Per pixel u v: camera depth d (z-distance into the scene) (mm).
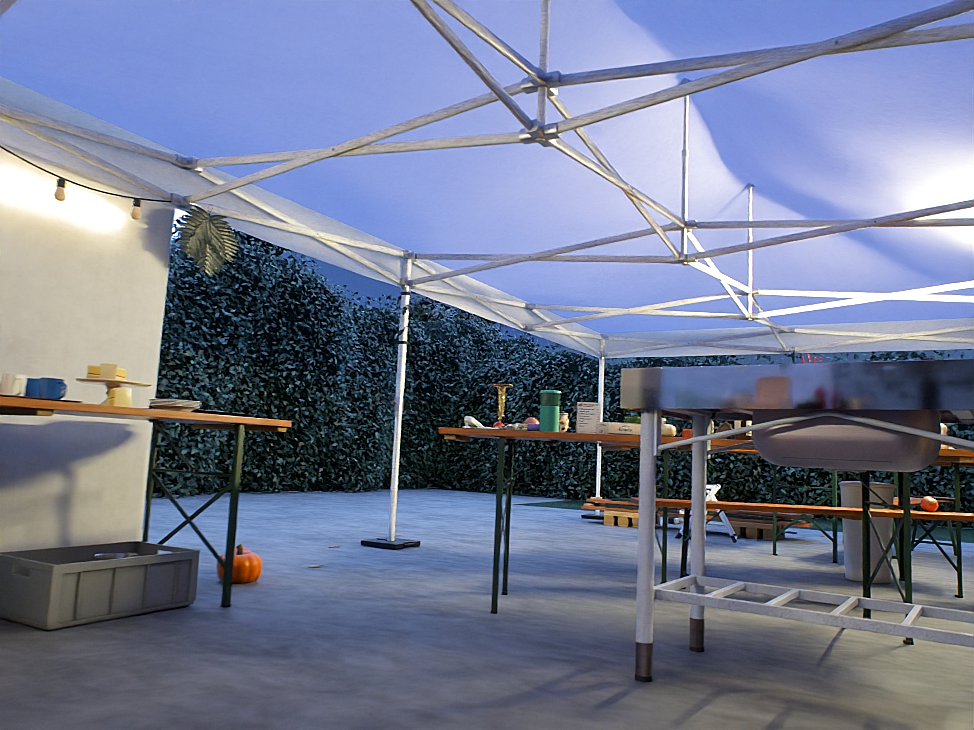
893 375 1977
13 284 3142
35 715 1793
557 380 12545
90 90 3262
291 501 8962
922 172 4235
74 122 3376
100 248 3476
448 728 1833
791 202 6034
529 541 5900
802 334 7656
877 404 1990
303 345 10564
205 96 3432
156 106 3435
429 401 13274
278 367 10269
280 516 7048
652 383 2352
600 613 3281
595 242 4702
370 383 11629
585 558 5055
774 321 7693
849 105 3741
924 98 3361
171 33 3033
